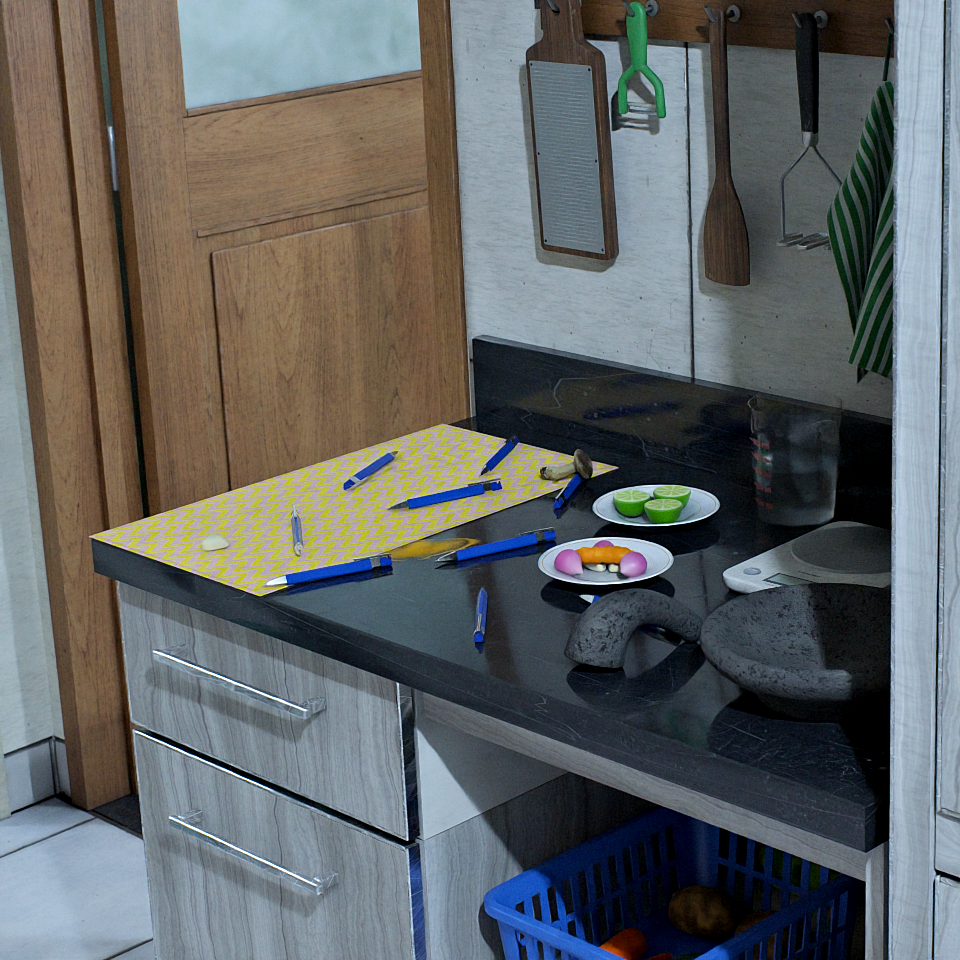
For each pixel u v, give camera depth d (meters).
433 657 2.196
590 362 2.779
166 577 2.480
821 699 1.963
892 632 1.762
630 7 2.555
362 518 2.583
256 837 2.526
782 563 2.337
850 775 1.912
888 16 2.364
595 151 2.664
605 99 2.645
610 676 2.131
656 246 2.687
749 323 2.616
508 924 2.350
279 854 2.502
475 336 2.942
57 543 3.753
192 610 2.506
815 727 2.004
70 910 3.566
